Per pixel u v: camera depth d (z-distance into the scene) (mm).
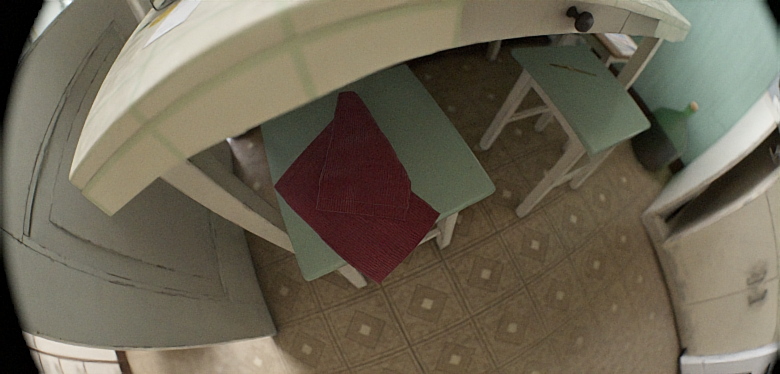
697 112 632
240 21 102
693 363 397
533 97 1055
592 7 233
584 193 875
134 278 253
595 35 636
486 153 936
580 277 752
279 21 107
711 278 412
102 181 99
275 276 762
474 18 215
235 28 100
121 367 441
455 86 1064
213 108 129
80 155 75
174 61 95
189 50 97
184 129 127
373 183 396
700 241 478
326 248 366
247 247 781
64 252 101
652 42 371
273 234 418
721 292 347
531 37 1191
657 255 759
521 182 892
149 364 547
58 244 90
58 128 102
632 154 955
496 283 759
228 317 485
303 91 154
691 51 516
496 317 717
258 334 573
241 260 698
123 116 86
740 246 274
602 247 790
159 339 237
